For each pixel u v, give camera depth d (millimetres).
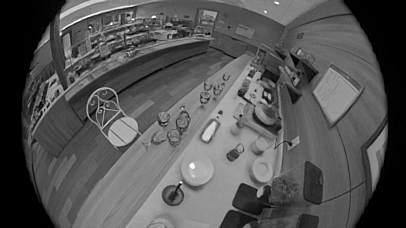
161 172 579
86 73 965
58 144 692
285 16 1691
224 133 790
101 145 1202
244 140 789
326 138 340
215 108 931
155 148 660
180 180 534
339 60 268
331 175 214
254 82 1472
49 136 476
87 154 1025
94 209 284
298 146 565
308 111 594
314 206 207
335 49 288
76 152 942
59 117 676
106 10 2672
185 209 442
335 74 326
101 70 1135
